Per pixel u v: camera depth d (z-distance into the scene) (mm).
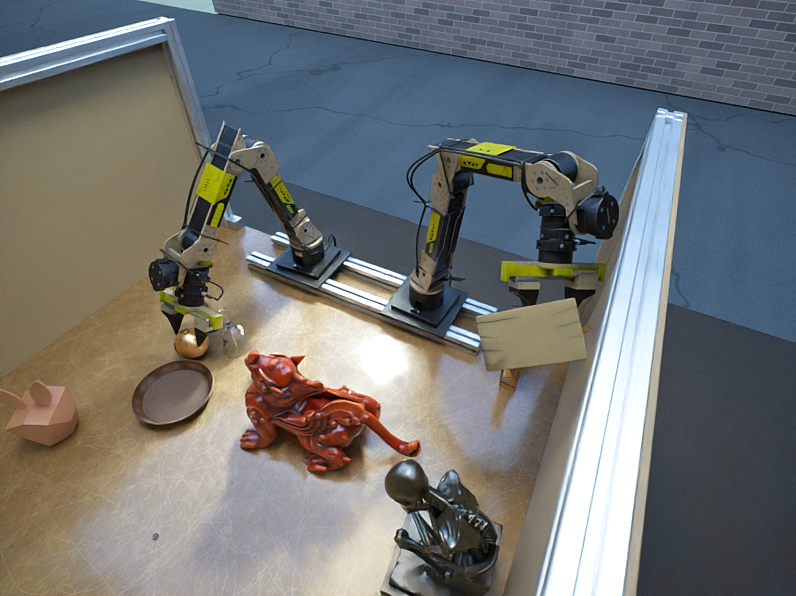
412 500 597
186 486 884
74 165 1041
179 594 754
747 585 1490
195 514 846
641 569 1517
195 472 904
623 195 835
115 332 1166
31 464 908
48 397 880
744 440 1874
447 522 581
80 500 860
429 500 596
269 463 921
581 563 262
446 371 1100
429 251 1023
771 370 2144
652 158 619
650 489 1715
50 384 1047
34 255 1029
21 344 1069
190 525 832
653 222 521
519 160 706
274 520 842
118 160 1131
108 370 1079
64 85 969
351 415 845
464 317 1232
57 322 1130
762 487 1731
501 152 766
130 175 1174
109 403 1014
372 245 2777
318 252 1269
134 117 1131
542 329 651
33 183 978
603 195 649
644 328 387
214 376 1074
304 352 1133
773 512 1664
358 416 845
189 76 1188
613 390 341
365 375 1086
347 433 864
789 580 1504
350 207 3079
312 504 864
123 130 1117
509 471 921
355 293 1237
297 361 882
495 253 2748
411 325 1149
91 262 1157
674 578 1500
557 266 717
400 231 2891
